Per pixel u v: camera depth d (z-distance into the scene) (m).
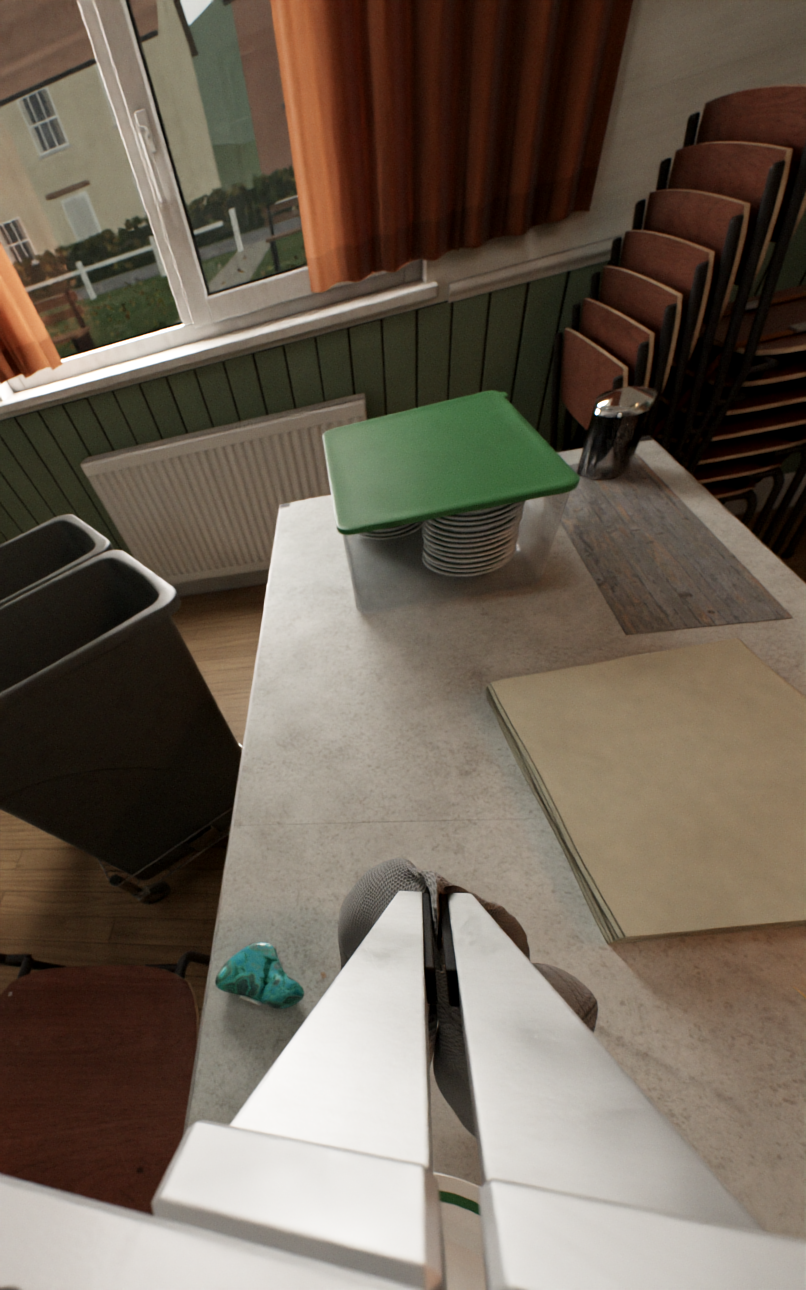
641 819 0.458
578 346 1.147
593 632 0.659
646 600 0.672
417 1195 0.050
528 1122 0.059
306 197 1.137
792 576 0.641
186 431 1.678
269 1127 0.061
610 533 0.781
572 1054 0.068
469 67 0.985
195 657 1.983
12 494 1.929
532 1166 0.054
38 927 1.362
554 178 1.101
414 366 1.469
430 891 0.115
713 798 0.455
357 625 0.782
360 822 0.559
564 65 0.981
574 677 0.581
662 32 0.967
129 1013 0.751
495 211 1.164
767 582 0.645
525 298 1.320
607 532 0.784
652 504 0.803
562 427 1.584
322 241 1.209
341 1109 0.063
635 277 0.992
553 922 0.448
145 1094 0.677
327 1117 0.062
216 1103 0.420
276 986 0.438
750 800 0.446
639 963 0.414
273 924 0.507
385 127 1.037
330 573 0.894
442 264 1.277
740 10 0.941
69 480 1.862
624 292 1.042
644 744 0.506
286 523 1.055
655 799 0.467
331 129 1.060
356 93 1.027
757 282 1.260
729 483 1.230
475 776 0.562
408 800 0.562
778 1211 0.314
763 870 0.409
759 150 0.786
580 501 0.855
